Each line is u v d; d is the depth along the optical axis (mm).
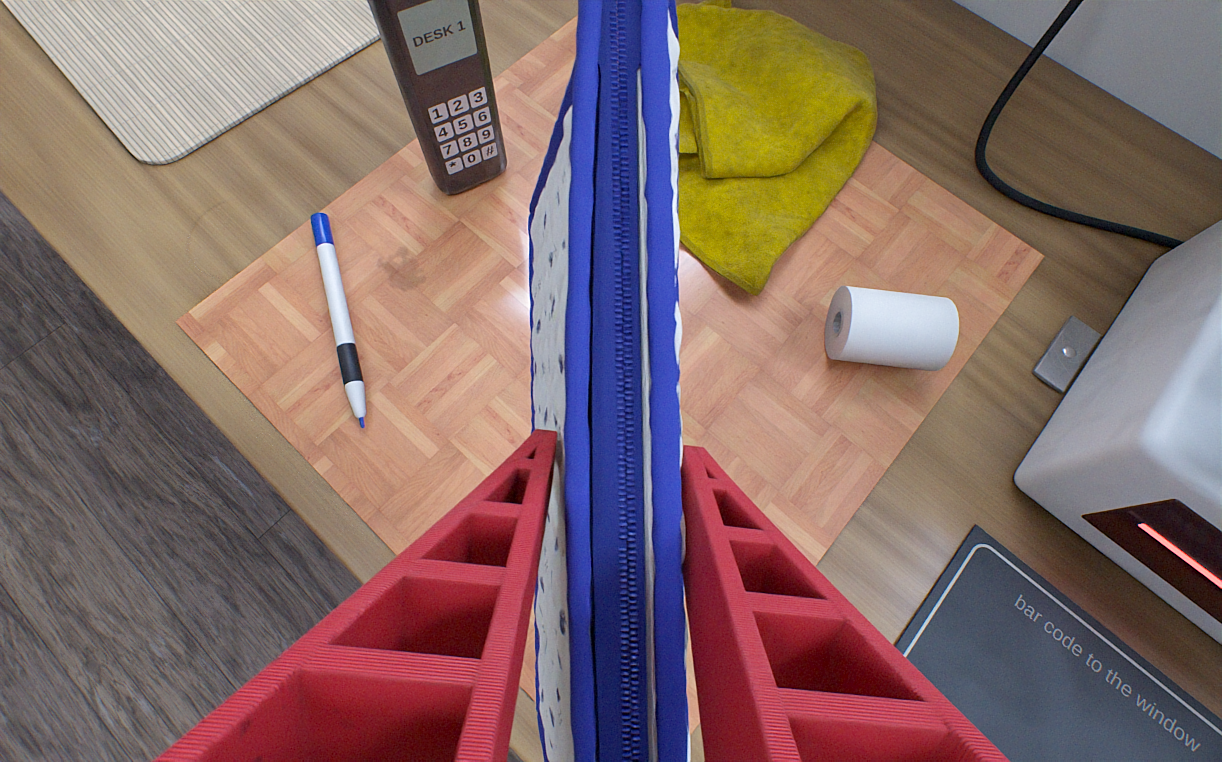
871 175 417
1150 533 290
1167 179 427
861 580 325
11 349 1136
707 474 105
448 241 388
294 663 56
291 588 1007
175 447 1082
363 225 390
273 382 351
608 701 95
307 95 427
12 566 1004
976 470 348
